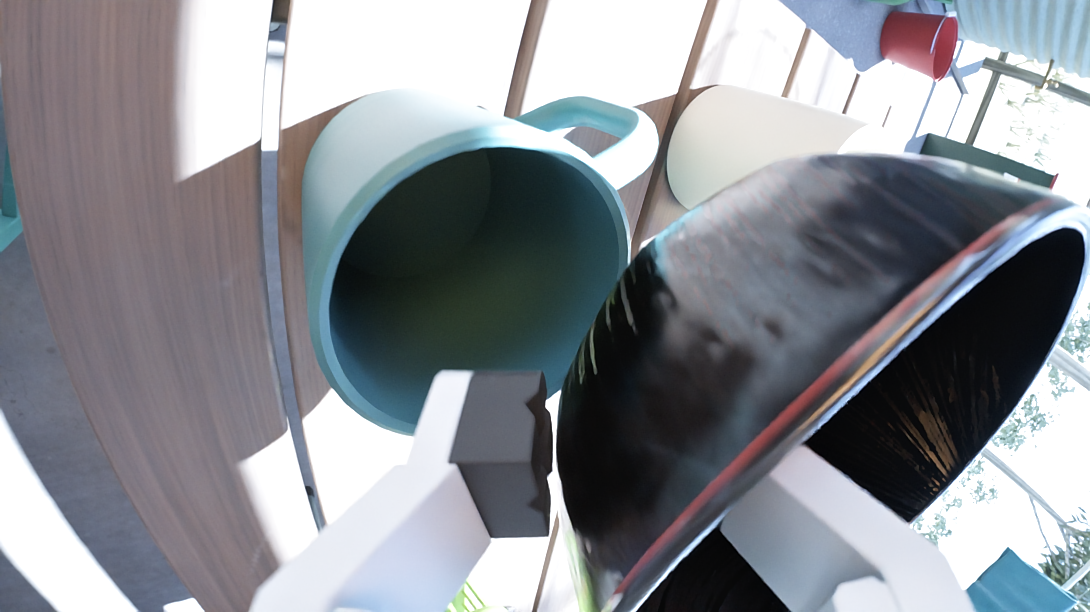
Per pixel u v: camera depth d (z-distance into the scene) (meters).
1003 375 0.100
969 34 1.775
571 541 0.055
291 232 0.134
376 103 0.110
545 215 0.145
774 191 0.055
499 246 0.168
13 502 0.386
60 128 0.063
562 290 0.142
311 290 0.070
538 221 0.150
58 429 0.448
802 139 0.179
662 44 0.196
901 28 1.473
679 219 0.068
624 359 0.053
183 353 0.120
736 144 0.199
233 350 0.135
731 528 0.056
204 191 0.105
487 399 0.053
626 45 0.184
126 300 0.098
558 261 0.144
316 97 0.117
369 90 0.128
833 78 0.298
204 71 0.089
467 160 0.161
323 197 0.081
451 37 0.137
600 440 0.052
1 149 0.256
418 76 0.137
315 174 0.097
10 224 0.228
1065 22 1.231
